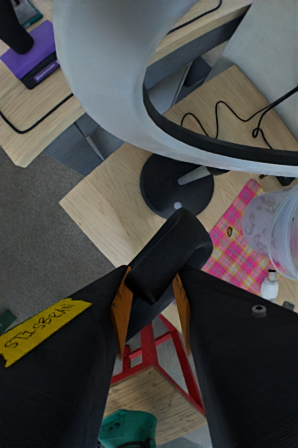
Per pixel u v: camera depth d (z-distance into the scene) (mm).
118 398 519
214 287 59
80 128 416
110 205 476
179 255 85
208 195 468
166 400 529
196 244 97
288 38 281
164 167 454
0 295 1231
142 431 461
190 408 539
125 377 531
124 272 89
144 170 457
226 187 485
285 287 525
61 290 1247
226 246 498
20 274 1223
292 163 170
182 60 433
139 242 488
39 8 283
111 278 78
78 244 1222
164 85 643
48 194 1181
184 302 56
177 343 1042
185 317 54
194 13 303
